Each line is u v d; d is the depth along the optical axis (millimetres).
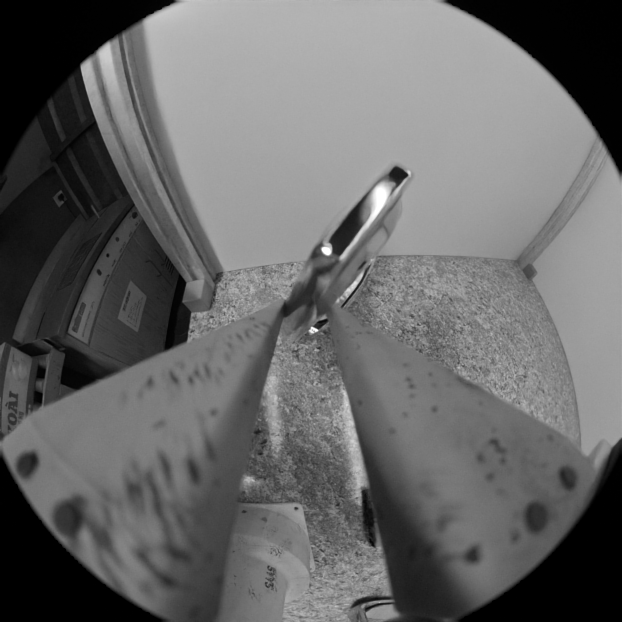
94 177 465
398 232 305
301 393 238
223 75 78
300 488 177
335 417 224
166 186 159
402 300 308
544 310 308
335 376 249
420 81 86
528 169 140
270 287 317
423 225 292
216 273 330
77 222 519
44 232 298
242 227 259
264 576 56
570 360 213
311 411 227
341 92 112
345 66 84
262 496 169
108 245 483
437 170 194
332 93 114
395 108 124
